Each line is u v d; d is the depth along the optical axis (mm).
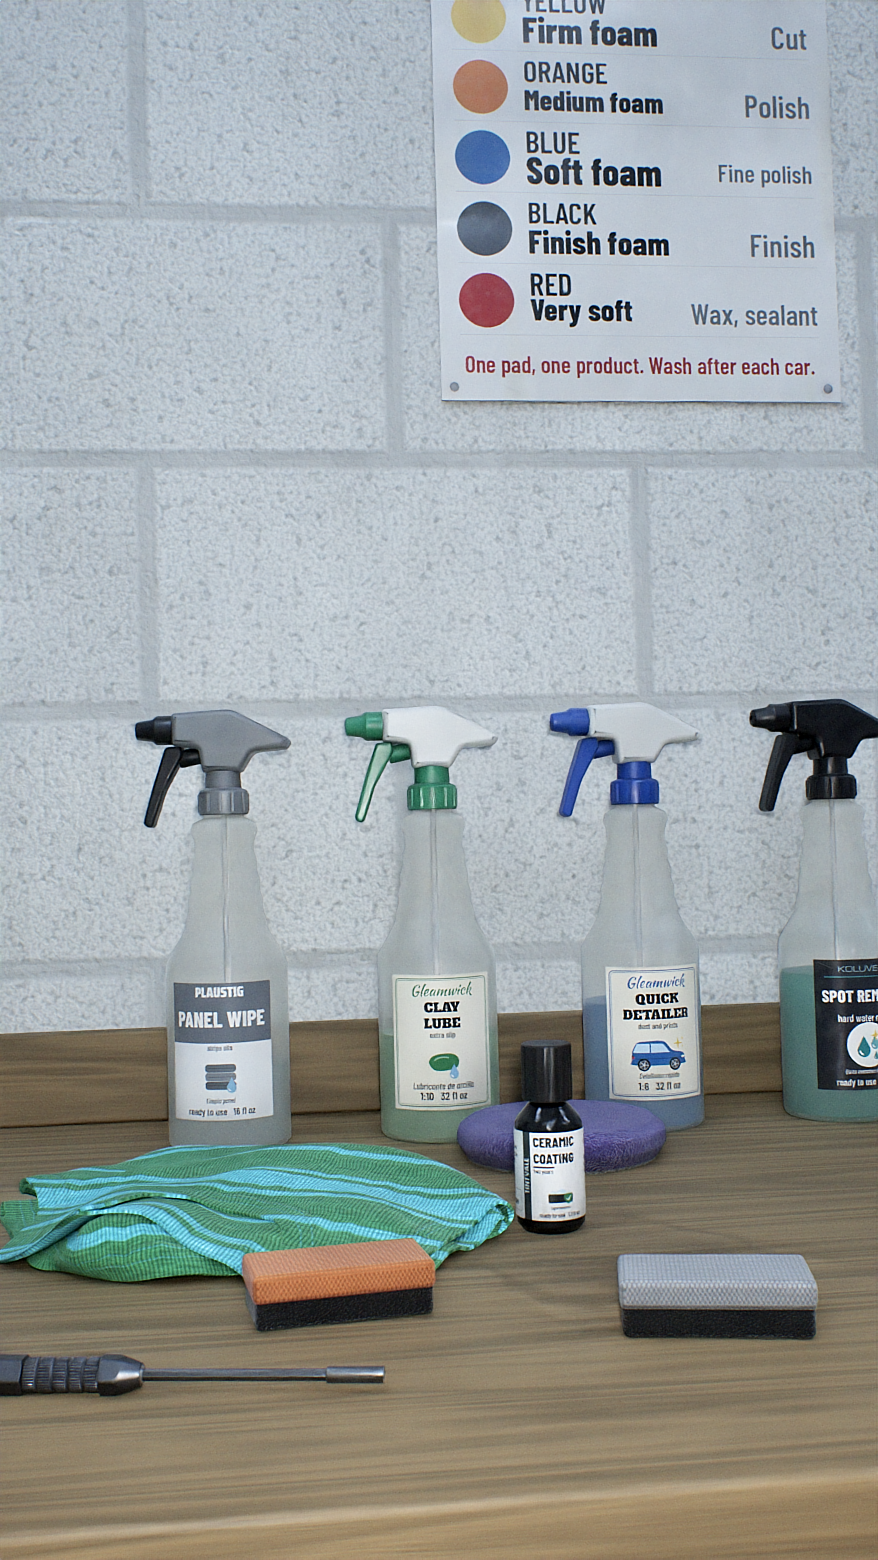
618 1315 654
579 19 1247
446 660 1215
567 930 1217
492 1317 656
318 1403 562
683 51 1255
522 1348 616
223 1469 505
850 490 1259
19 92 1198
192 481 1199
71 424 1191
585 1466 500
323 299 1217
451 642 1216
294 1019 1190
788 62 1265
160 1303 689
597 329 1237
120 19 1209
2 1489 494
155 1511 475
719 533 1245
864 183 1272
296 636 1203
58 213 1197
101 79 1205
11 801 1173
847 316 1265
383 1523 474
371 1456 513
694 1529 484
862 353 1265
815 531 1254
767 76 1262
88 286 1197
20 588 1181
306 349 1214
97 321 1197
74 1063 1133
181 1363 609
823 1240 764
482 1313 662
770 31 1264
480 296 1227
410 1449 518
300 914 1194
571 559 1230
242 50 1219
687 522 1242
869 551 1258
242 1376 574
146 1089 1138
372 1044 1158
